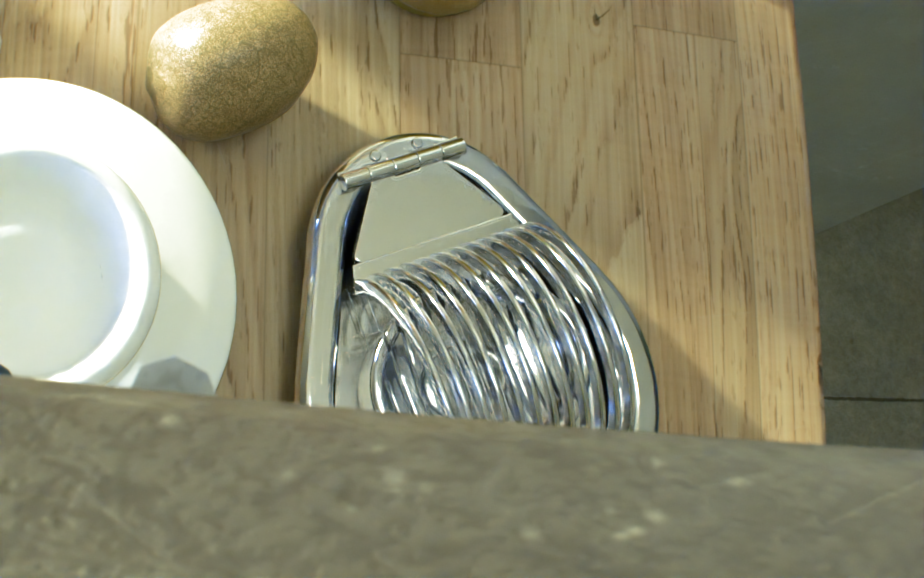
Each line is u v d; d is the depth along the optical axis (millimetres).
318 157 443
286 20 399
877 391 1593
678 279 478
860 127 1179
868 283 1617
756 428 477
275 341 427
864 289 1614
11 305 318
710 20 504
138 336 309
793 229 498
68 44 423
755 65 506
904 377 1610
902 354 1615
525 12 478
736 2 509
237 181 433
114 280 322
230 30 391
